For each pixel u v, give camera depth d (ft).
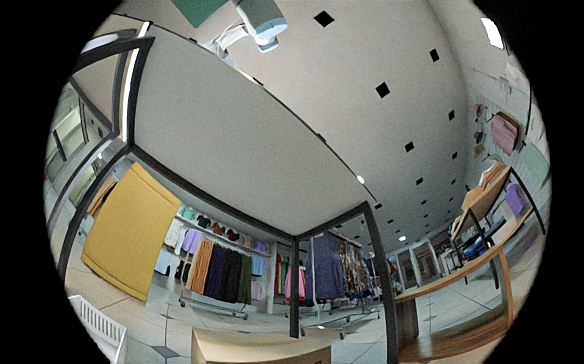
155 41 0.435
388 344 0.738
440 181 9.271
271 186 1.924
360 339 2.264
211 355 0.436
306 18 3.149
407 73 4.276
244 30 1.014
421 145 7.074
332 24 3.282
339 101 5.881
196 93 1.008
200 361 0.369
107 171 0.763
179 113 1.120
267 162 1.645
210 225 12.967
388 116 6.127
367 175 9.107
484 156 4.324
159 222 3.553
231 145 1.469
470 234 9.675
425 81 4.254
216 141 1.420
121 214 2.242
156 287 5.092
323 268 4.581
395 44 3.382
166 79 0.809
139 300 1.615
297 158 1.606
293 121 1.297
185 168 1.675
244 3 0.419
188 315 2.966
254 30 0.632
